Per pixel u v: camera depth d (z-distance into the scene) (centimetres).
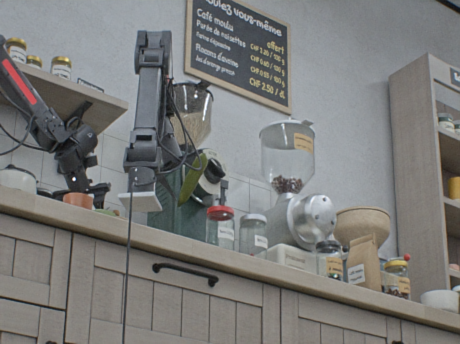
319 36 348.8
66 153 212.6
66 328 178.6
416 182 337.1
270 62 325.0
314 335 220.1
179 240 198.6
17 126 254.0
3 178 221.7
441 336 248.9
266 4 335.0
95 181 264.9
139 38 208.3
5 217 177.4
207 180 248.3
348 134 342.4
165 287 196.9
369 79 360.4
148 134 189.7
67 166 213.5
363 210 293.9
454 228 350.0
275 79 324.0
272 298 214.4
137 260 193.8
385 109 361.2
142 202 182.8
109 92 277.8
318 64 343.5
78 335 179.7
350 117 346.1
